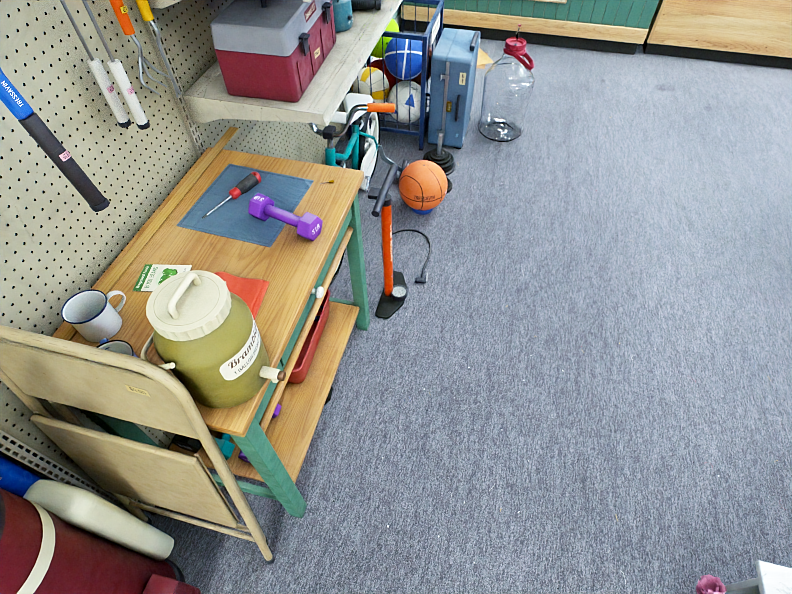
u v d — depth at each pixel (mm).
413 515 1518
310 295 1204
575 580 1407
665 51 3374
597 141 2760
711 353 1884
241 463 1459
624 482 1580
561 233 2298
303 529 1493
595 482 1580
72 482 1198
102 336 1010
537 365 1852
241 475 1441
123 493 1215
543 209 2403
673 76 3218
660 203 2430
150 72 1209
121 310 1074
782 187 2506
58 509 949
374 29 1575
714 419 1715
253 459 1092
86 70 1028
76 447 1035
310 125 1731
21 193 938
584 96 3063
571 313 2005
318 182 1350
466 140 2768
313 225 1174
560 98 3048
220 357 796
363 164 2168
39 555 827
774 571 1202
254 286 1110
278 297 1096
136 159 1219
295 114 1285
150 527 1214
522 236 2285
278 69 1228
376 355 1881
